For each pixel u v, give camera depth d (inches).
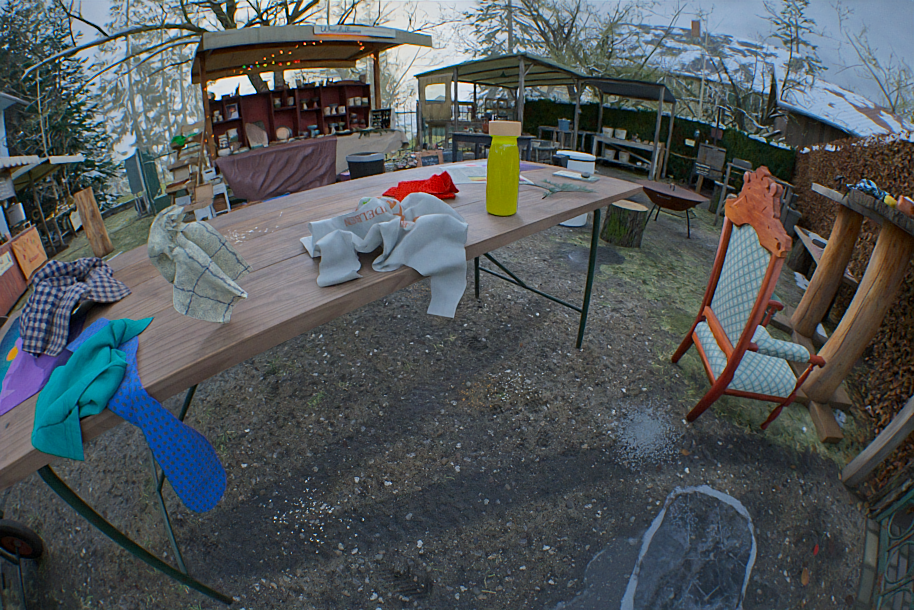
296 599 21.66
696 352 53.22
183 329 12.71
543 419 43.17
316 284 16.08
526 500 32.99
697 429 38.62
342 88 145.87
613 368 51.14
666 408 42.82
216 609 18.12
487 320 63.42
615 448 38.04
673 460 35.02
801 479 26.22
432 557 27.37
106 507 23.56
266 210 29.96
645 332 59.18
